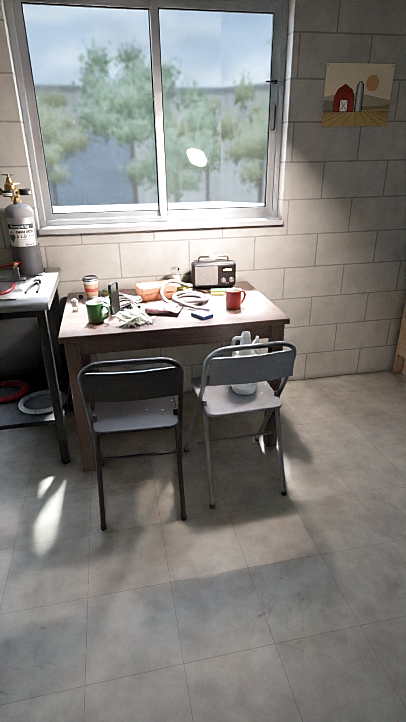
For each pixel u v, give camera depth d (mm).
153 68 2344
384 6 2363
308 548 1846
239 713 1310
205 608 1609
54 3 2186
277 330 2199
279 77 2475
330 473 2274
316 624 1551
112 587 1692
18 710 1326
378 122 2592
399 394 3003
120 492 2164
